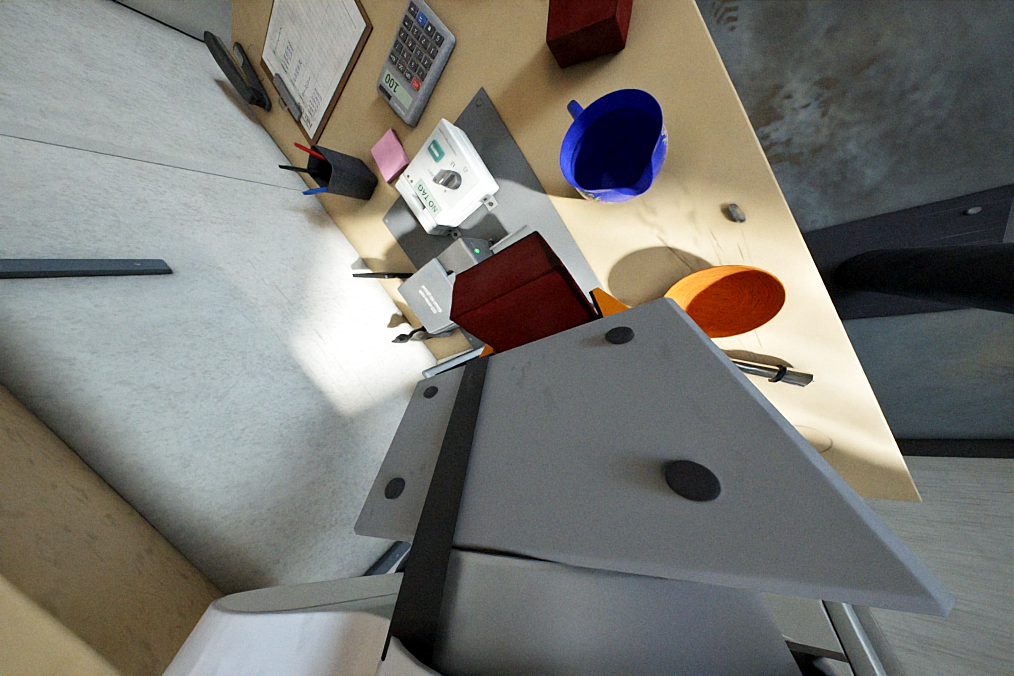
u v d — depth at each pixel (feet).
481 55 1.156
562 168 0.893
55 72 1.403
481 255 1.278
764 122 2.224
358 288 2.189
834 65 1.943
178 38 1.932
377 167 1.742
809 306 1.009
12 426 0.822
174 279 1.420
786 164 2.276
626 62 0.946
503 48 1.105
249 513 1.288
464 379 0.272
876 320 2.446
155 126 1.625
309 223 2.102
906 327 2.374
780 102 2.140
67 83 1.419
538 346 0.245
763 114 2.206
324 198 2.174
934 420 2.567
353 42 1.405
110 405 1.127
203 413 1.307
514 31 1.061
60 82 1.401
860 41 1.850
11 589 0.464
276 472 1.412
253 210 1.841
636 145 1.011
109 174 1.399
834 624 0.954
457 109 1.314
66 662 0.472
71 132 1.359
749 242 1.008
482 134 1.302
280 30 1.600
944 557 1.832
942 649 1.493
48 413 1.022
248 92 1.851
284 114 1.944
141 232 1.400
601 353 0.193
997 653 1.420
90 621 0.533
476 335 0.362
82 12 1.586
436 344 2.357
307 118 1.830
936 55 1.743
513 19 1.045
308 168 1.671
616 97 0.754
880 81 1.883
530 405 0.197
